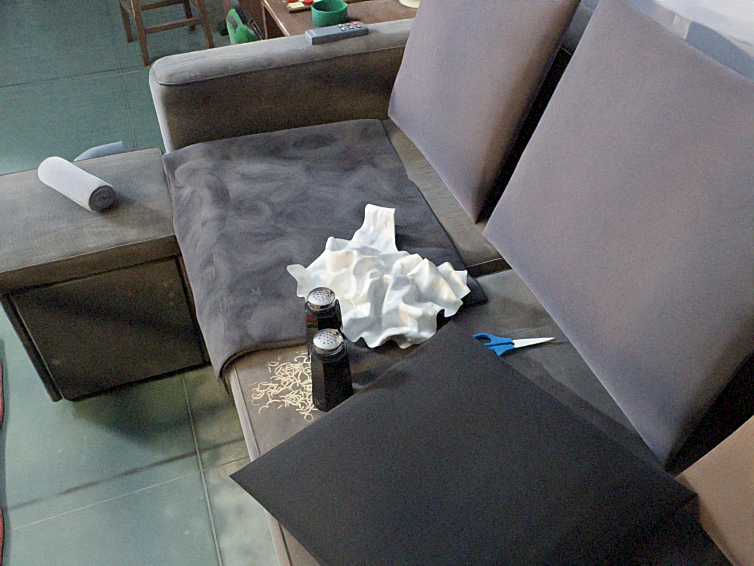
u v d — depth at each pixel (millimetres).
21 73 2782
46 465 1389
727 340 781
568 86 1010
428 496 738
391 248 1205
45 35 3080
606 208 896
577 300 945
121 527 1286
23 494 1340
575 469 764
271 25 2032
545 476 753
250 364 1027
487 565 686
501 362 916
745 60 1050
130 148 2329
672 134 820
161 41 3019
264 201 1329
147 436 1440
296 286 1140
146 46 2778
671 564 792
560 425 814
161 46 2977
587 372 1001
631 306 859
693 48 866
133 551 1250
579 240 942
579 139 961
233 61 1449
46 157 2289
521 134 1326
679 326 811
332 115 1568
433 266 1090
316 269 1159
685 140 805
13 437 1441
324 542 730
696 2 1112
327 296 942
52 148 2333
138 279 1351
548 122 1041
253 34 2351
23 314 1307
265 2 1817
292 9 1745
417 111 1358
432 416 813
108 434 1445
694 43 1137
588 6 1373
